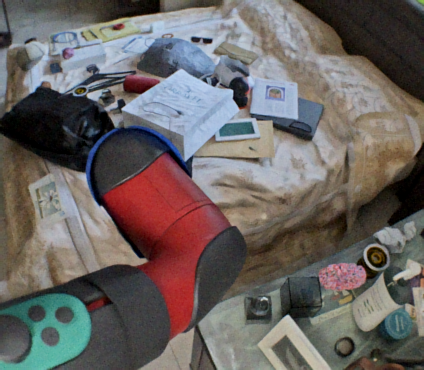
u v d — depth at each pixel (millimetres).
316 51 2049
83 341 203
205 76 1858
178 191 335
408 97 1736
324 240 1857
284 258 1812
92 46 1919
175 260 280
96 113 1418
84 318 211
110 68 1880
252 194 1433
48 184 1305
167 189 334
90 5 3490
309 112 1689
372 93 1644
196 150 1466
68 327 202
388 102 1626
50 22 3238
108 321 219
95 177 352
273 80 1840
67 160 1320
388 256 882
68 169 1349
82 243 1237
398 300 668
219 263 295
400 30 1718
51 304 210
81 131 1358
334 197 1690
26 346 176
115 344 217
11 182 1401
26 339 179
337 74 1744
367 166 1552
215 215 332
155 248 320
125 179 339
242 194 1425
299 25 2072
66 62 1809
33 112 1343
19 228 1259
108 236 1270
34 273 1154
